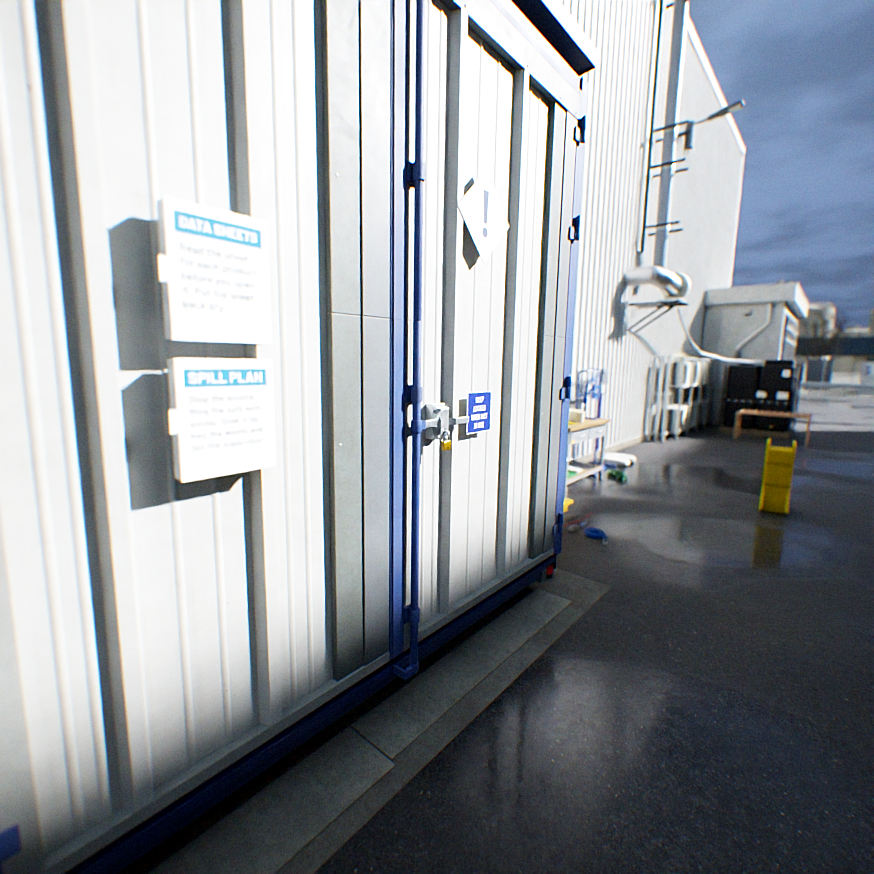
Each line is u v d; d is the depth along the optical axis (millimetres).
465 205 2010
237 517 1423
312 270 1529
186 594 1331
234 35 1255
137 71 1111
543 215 2607
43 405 1045
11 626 1013
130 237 1136
